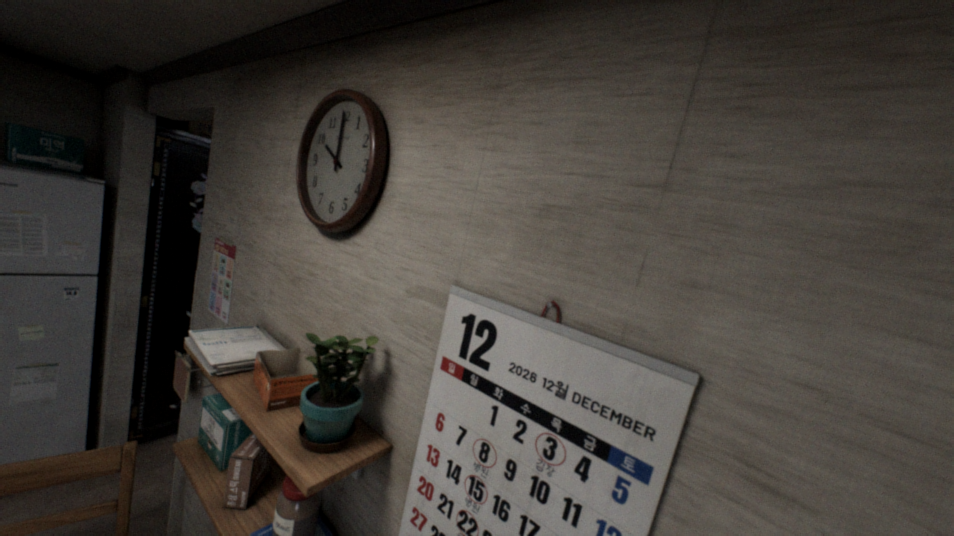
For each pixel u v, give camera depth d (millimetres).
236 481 748
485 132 545
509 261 516
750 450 348
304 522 673
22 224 1582
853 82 311
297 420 662
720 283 365
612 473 419
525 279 499
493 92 538
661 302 397
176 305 2188
